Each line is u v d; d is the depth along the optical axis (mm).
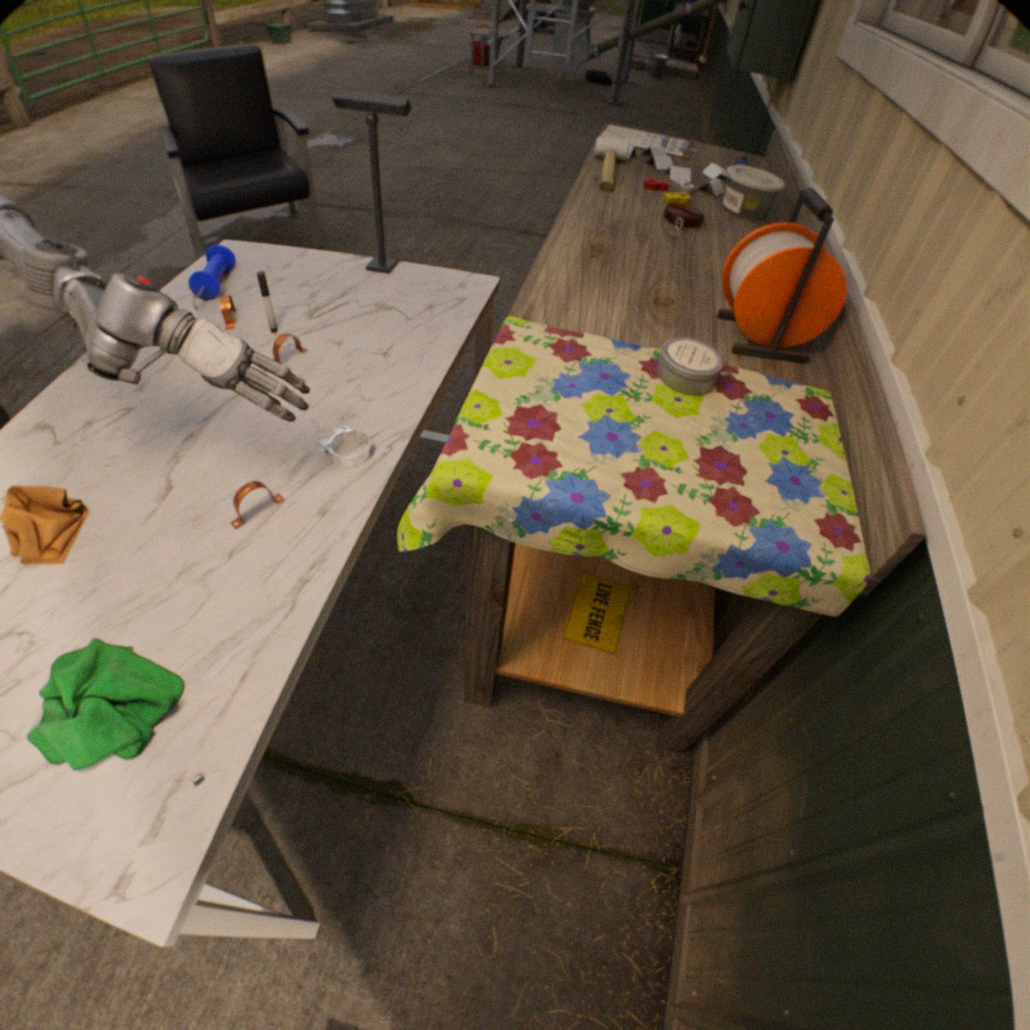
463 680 1497
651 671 1304
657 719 1465
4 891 1065
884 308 918
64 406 959
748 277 897
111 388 996
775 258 866
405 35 7579
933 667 617
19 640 677
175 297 1199
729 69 3784
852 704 764
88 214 3153
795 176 1447
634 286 1126
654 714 1473
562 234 1256
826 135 1377
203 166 2584
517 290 2721
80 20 8722
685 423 869
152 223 3067
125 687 620
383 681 1478
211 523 821
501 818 1289
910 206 835
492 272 2818
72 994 969
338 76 5586
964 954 445
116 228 3024
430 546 1753
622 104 5426
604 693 1264
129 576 754
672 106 5608
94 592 733
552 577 1445
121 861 537
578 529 770
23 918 1039
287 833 1225
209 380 738
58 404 962
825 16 1518
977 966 426
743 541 731
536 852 1247
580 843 1265
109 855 538
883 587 773
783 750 938
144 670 669
